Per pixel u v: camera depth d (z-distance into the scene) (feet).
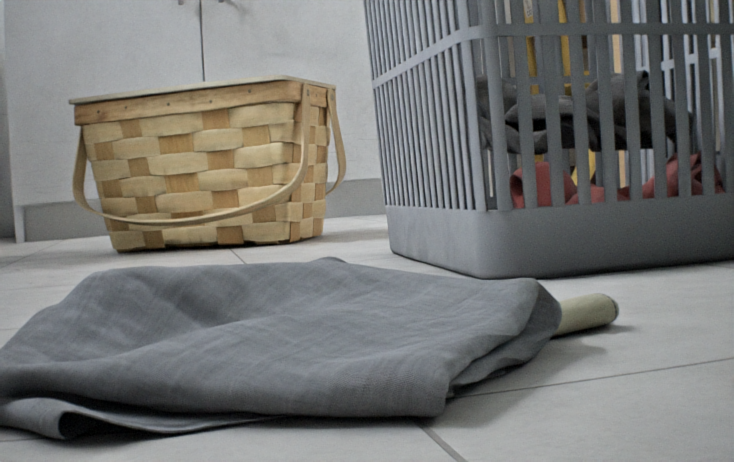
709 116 2.229
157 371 1.052
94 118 4.234
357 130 6.831
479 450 0.871
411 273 1.369
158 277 1.307
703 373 1.096
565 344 1.365
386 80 2.977
